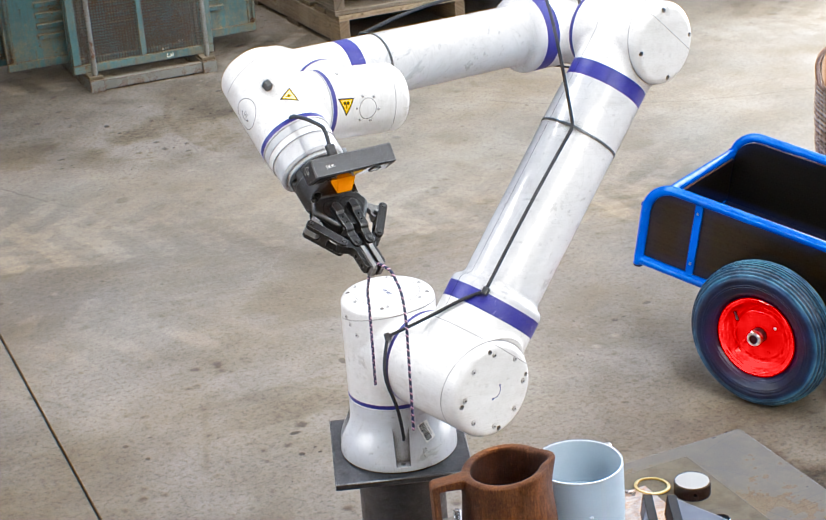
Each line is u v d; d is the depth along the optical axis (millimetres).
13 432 3889
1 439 3860
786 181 4138
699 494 2216
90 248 4993
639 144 5584
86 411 3968
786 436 3635
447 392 2483
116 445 3795
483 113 6029
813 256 3669
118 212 5279
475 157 5566
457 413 2484
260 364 4152
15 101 6582
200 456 3720
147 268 4811
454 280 2563
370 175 5461
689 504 2131
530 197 2550
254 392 4006
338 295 4533
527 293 2545
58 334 4407
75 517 3503
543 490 1966
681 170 5312
